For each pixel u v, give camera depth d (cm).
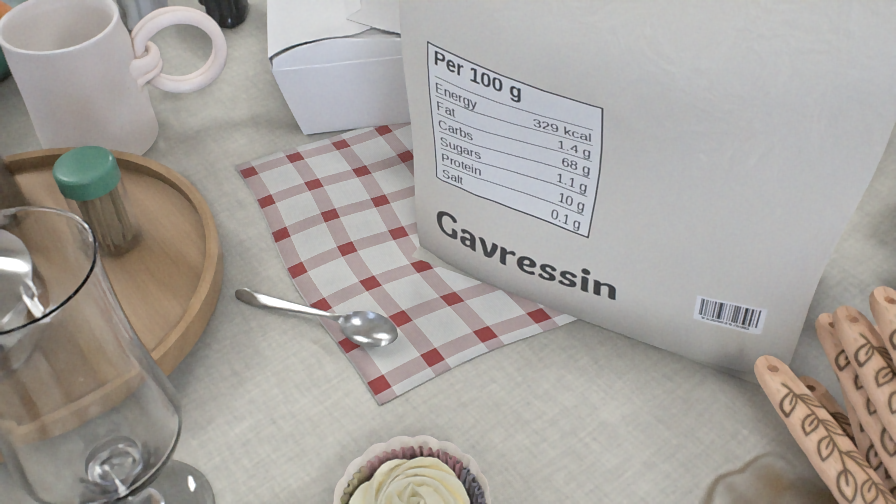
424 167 53.4
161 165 60.9
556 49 41.8
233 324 55.5
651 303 50.3
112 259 56.3
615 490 46.9
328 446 49.3
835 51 37.4
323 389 51.9
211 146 67.9
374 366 52.8
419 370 52.5
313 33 63.6
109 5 63.3
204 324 53.1
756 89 38.6
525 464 48.1
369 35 64.2
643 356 52.9
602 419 50.0
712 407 50.3
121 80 63.1
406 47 48.4
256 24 79.7
